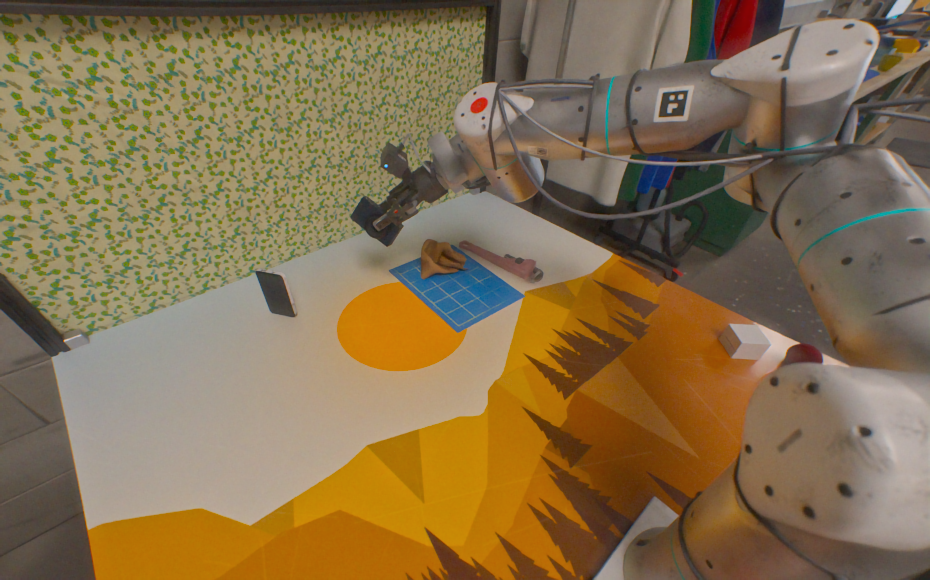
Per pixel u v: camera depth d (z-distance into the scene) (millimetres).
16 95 645
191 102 783
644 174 1470
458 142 772
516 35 1477
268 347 862
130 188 789
